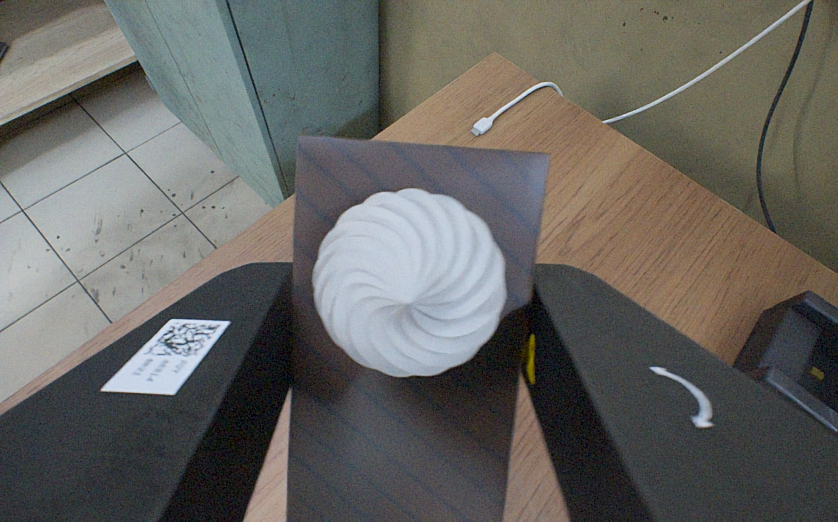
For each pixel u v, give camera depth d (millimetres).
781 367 290
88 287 1084
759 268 367
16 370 980
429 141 406
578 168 404
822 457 55
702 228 382
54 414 59
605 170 405
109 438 56
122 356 70
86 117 1337
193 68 869
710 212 391
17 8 1223
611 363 70
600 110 655
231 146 1055
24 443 55
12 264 1097
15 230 1141
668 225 381
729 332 337
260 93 764
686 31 510
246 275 94
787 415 61
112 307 1064
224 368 68
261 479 266
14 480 51
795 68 461
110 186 1227
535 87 444
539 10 621
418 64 876
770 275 364
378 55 939
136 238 1157
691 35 509
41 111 1334
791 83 472
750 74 493
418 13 788
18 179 1214
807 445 57
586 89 649
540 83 447
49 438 56
